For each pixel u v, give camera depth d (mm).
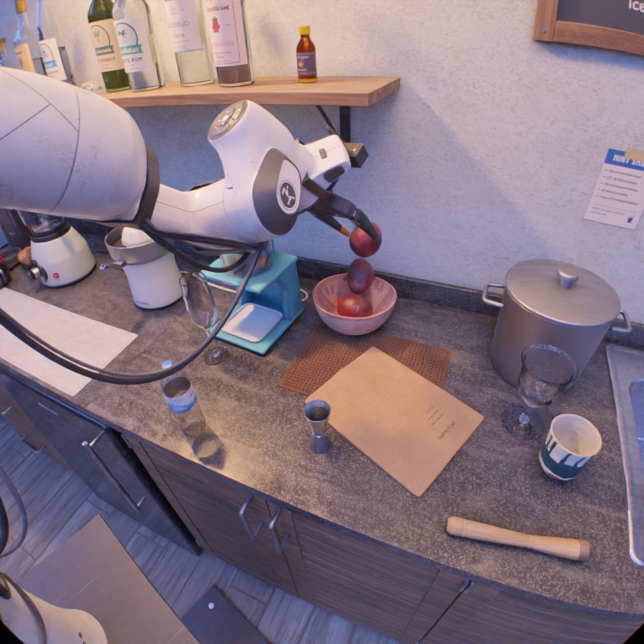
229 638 1112
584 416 698
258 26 776
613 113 616
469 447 667
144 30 730
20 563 1279
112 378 378
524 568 504
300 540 773
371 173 878
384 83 658
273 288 972
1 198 254
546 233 795
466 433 685
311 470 650
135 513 1291
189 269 1190
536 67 629
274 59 807
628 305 803
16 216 1250
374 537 558
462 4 616
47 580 551
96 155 281
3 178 242
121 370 857
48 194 273
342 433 700
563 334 637
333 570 817
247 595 1231
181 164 1085
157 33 869
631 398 782
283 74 820
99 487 1298
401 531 562
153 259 937
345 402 751
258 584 1258
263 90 655
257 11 757
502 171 760
